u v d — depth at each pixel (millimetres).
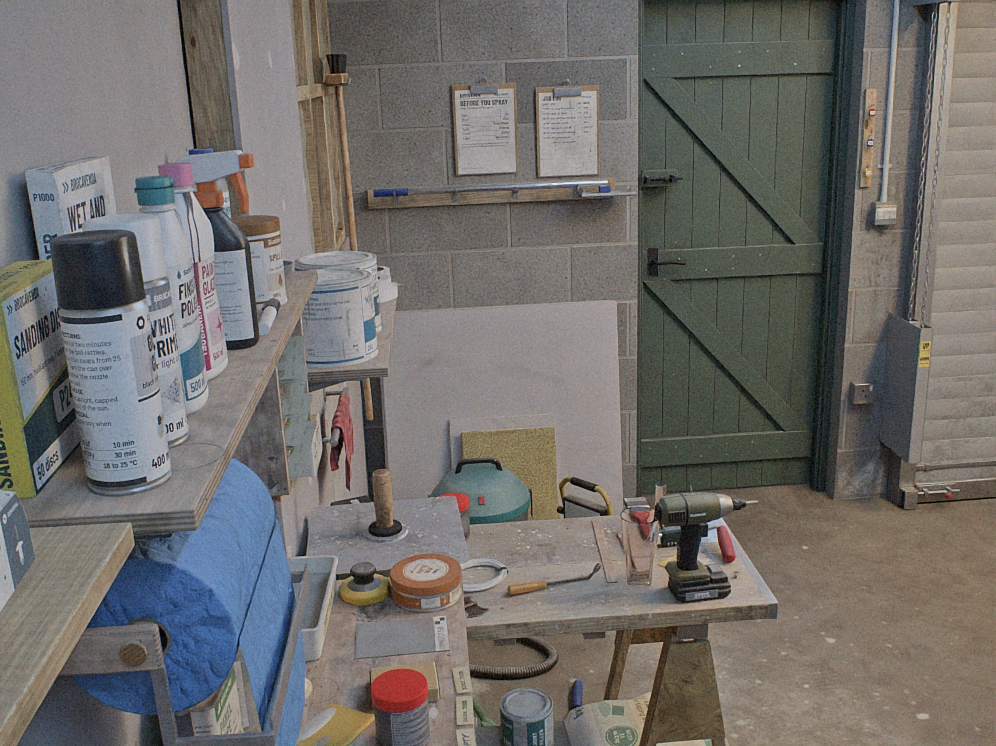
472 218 3674
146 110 1342
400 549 1921
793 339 4095
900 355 3826
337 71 3133
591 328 3775
